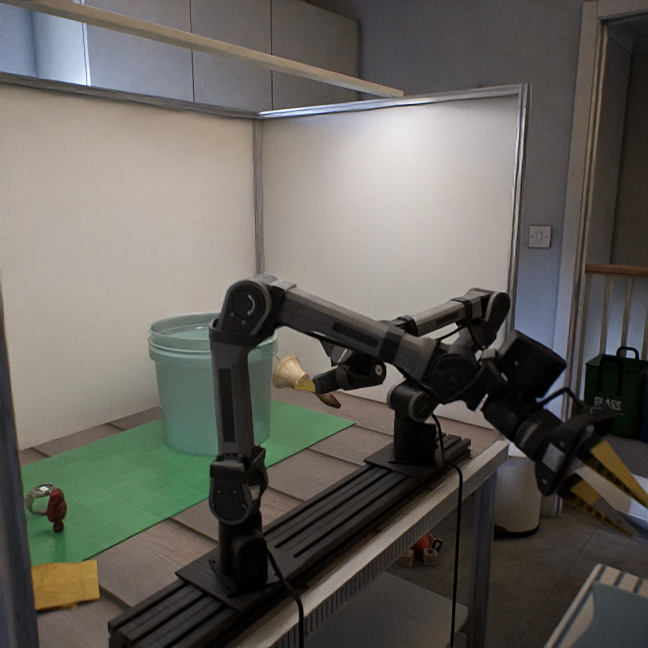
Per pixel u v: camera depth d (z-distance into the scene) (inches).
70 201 56.35
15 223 52.64
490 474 55.17
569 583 85.19
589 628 26.67
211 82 86.69
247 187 74.15
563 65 90.08
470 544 94.62
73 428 59.69
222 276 72.81
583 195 91.23
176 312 67.98
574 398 30.13
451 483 49.98
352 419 63.88
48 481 49.48
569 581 85.63
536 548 93.64
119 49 75.17
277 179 73.52
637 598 28.69
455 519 101.94
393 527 43.28
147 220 63.33
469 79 99.56
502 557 91.25
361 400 69.86
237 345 30.79
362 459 54.17
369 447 56.78
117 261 61.14
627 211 176.88
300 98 101.27
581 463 123.69
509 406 28.72
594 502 27.06
